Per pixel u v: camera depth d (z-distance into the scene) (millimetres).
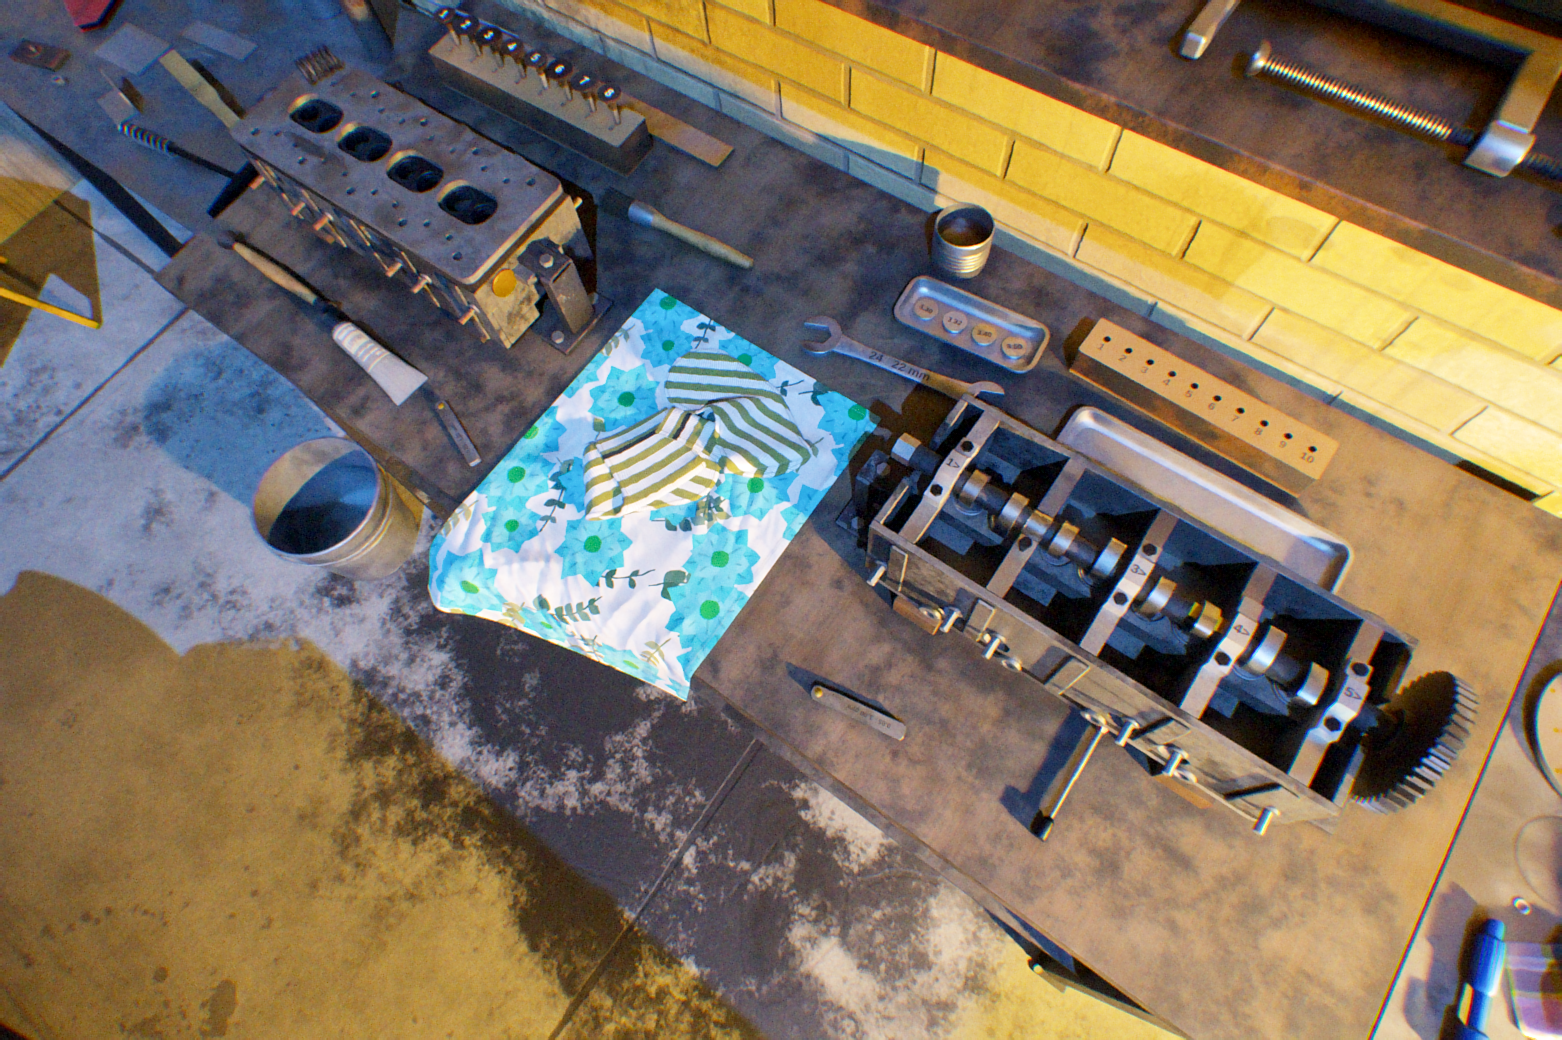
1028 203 1022
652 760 1724
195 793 1772
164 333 2251
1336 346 917
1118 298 1055
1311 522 883
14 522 2062
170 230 2392
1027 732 842
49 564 2009
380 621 1887
